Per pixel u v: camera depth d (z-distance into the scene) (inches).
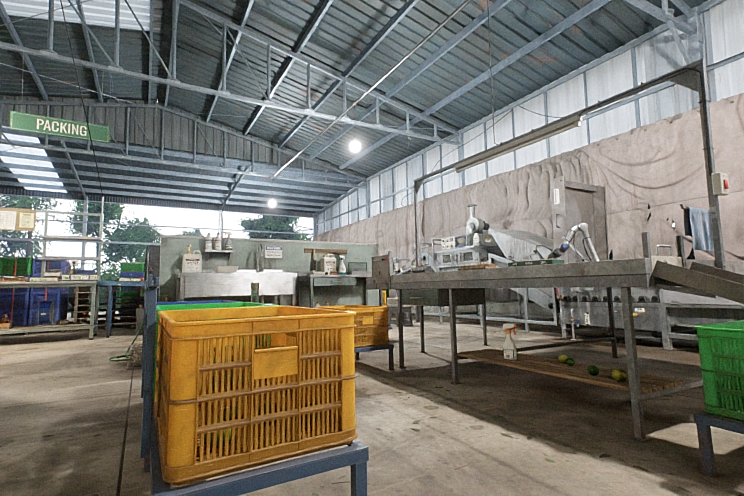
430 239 391.28
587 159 256.09
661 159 219.83
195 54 323.53
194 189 532.80
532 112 302.13
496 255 240.14
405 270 323.91
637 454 63.84
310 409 36.04
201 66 337.52
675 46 222.89
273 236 970.31
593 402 91.39
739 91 199.00
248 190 539.38
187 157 419.65
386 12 249.32
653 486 53.99
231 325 33.41
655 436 71.26
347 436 37.58
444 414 83.82
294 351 35.89
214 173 480.24
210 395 32.17
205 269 181.06
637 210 229.91
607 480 55.50
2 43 212.65
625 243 233.24
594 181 248.99
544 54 264.22
